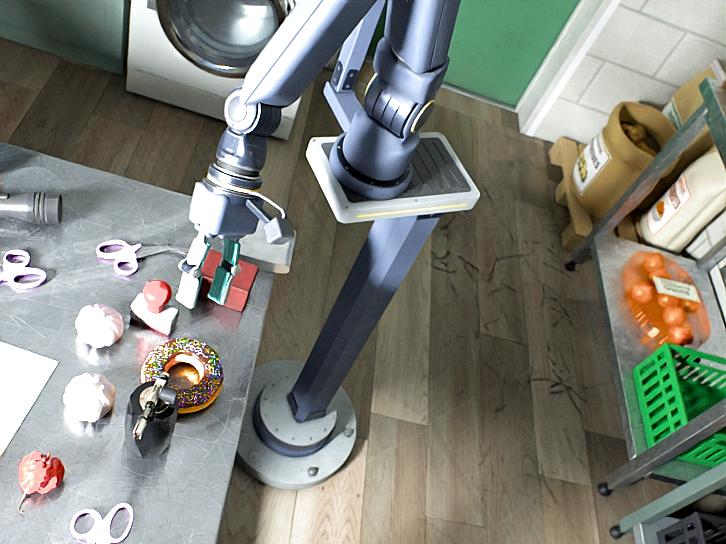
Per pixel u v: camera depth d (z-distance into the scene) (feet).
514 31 9.584
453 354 7.189
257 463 5.619
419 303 7.470
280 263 3.405
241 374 3.047
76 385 2.646
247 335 3.180
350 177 3.306
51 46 7.922
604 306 7.491
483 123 10.008
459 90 10.320
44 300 2.958
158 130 7.789
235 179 2.508
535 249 8.655
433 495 6.127
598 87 9.499
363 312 4.491
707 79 6.601
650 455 6.107
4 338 2.799
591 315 8.243
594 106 9.739
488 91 10.361
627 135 8.200
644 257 8.158
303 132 8.585
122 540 2.469
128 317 3.039
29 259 3.025
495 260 8.288
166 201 3.511
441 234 8.261
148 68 7.677
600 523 6.510
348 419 6.139
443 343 7.236
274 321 6.715
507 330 7.647
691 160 8.635
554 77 9.431
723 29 8.713
